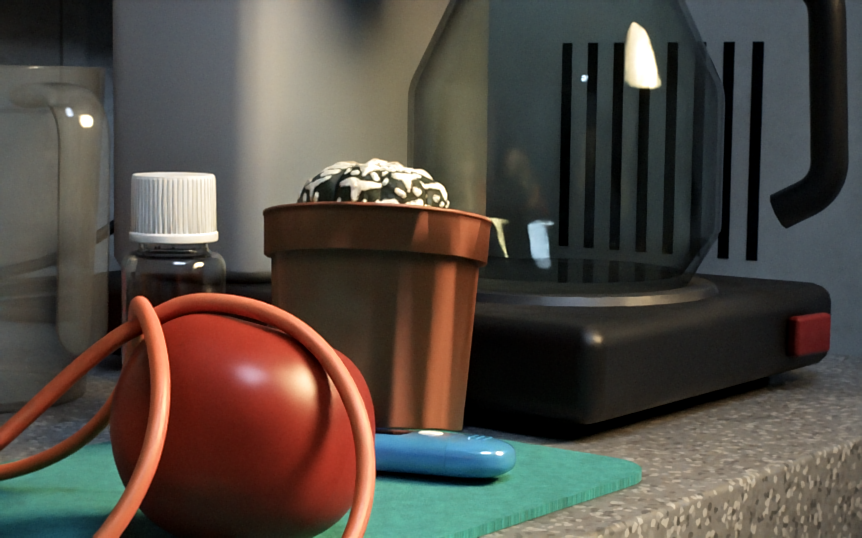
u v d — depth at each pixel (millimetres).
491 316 607
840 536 596
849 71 836
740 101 872
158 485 409
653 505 501
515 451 515
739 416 640
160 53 702
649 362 604
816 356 714
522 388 594
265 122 685
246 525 411
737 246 879
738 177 876
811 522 577
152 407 392
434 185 559
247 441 403
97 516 467
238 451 404
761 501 546
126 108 717
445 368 544
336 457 414
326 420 411
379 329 534
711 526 521
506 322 600
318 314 539
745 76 870
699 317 634
